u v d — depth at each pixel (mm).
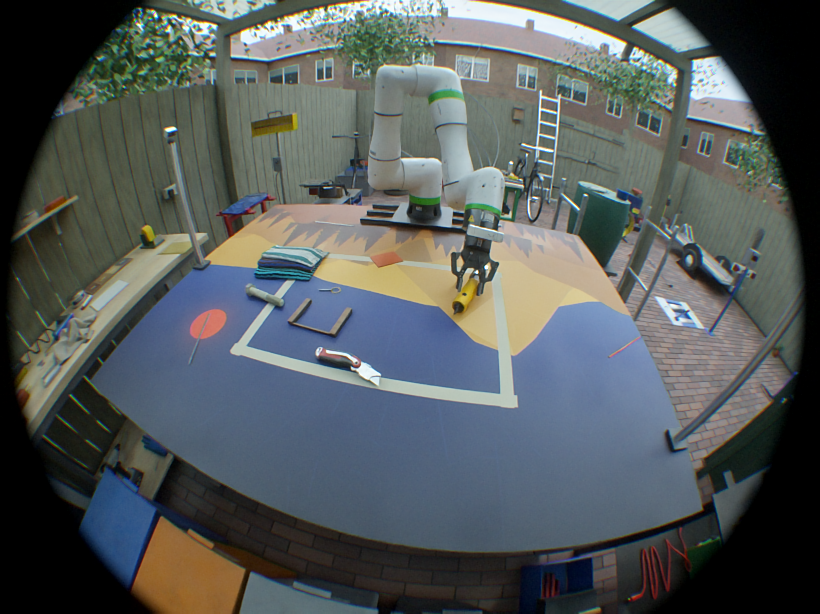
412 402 533
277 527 897
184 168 1350
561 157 4241
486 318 731
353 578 753
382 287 825
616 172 4067
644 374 556
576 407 506
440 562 827
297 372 576
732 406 1148
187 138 1279
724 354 1626
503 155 4510
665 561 425
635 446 406
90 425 731
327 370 586
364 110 4338
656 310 2211
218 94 1367
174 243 1077
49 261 523
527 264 965
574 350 638
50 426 467
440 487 396
